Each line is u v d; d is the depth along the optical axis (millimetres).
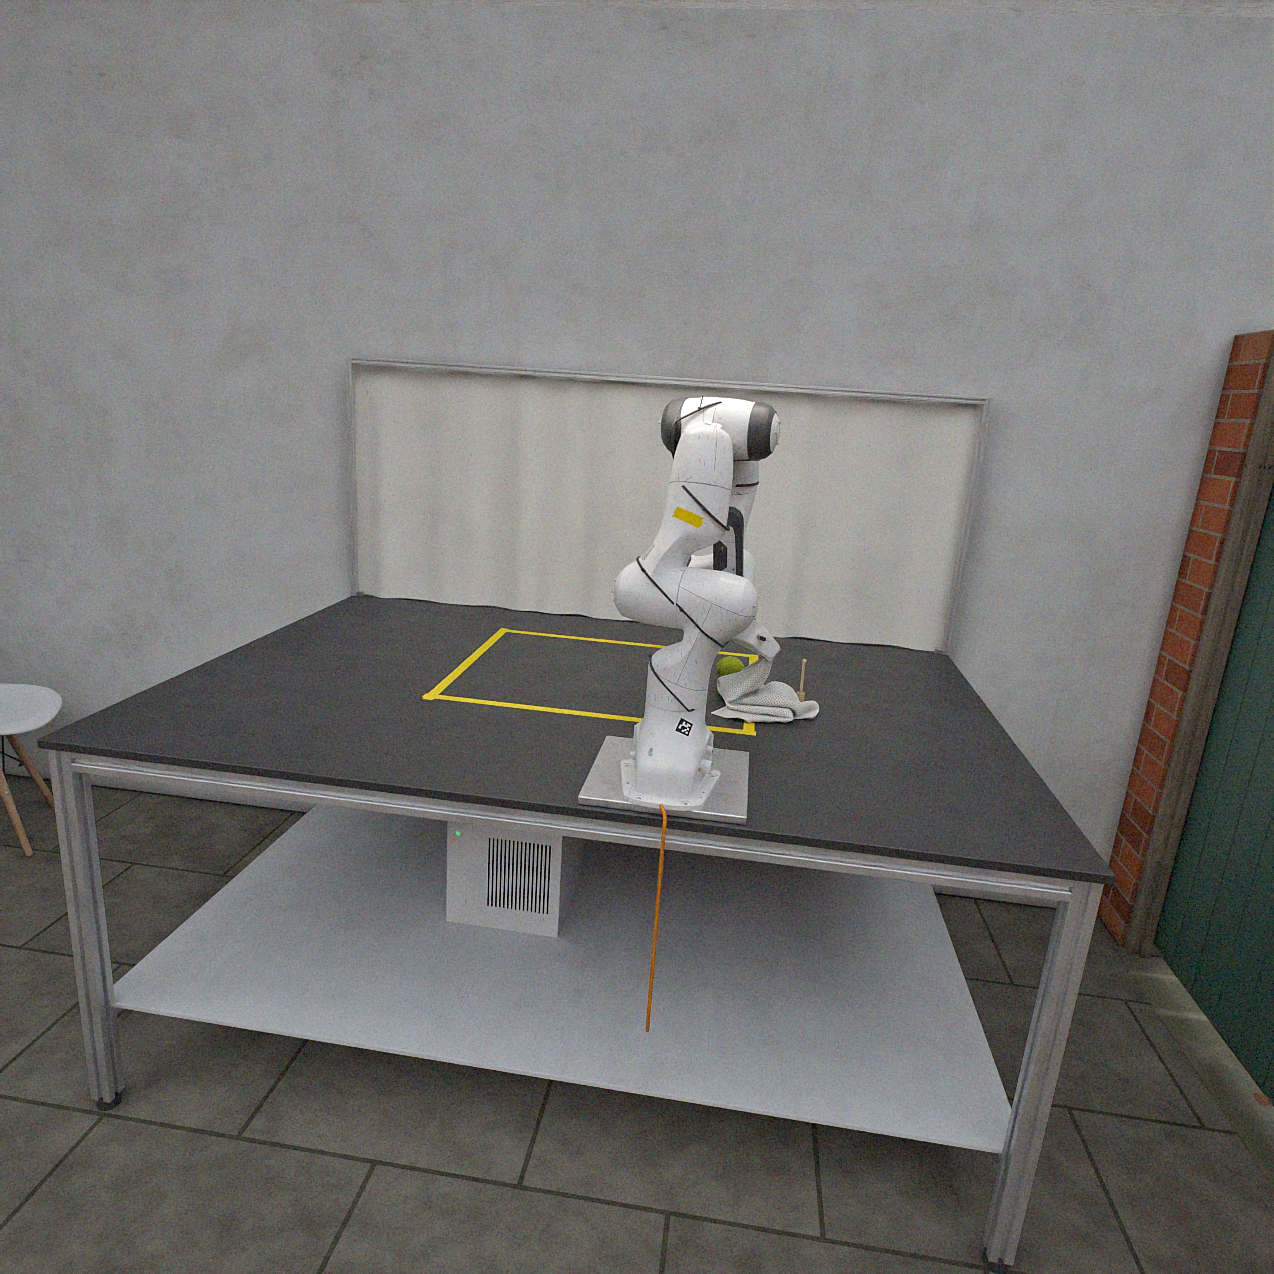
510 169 2493
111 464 2896
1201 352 2377
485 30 2410
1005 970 2512
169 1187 1672
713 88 2371
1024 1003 2374
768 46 2328
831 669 2376
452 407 2660
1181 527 2499
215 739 1652
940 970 2102
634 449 2607
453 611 2719
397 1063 2015
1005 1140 1583
